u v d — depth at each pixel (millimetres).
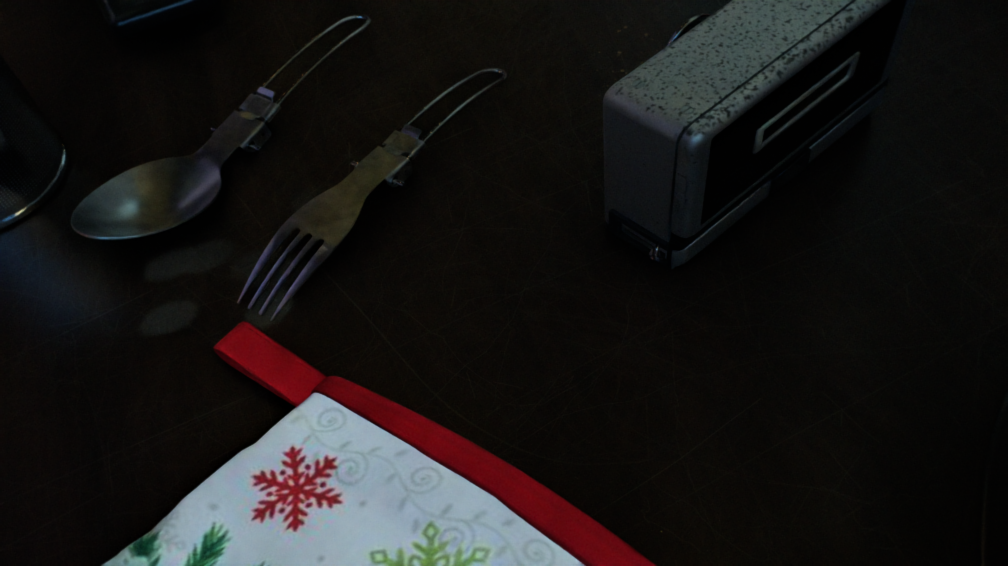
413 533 247
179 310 326
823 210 326
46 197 360
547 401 292
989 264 307
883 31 300
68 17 429
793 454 275
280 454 268
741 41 278
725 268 315
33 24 428
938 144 339
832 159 339
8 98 334
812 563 256
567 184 343
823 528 261
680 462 277
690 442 280
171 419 301
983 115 345
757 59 273
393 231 338
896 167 334
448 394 297
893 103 352
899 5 295
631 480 275
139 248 344
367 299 321
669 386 291
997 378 283
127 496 286
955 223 318
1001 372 284
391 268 328
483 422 290
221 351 301
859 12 282
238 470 268
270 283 329
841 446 275
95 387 310
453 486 253
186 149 372
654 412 287
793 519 264
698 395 289
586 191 341
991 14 375
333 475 261
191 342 317
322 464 264
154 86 396
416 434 265
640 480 274
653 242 309
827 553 257
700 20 306
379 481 256
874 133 344
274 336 316
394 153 341
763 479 271
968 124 343
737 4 288
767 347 296
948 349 290
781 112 285
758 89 268
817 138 323
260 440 278
